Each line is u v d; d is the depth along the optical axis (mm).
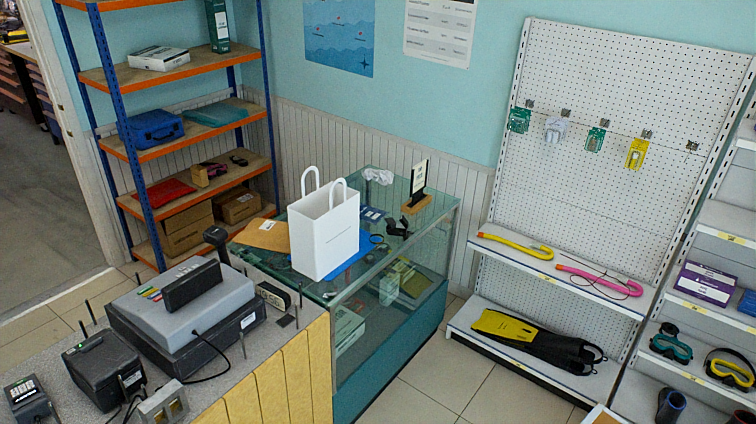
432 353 2879
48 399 1456
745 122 1836
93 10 2352
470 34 2459
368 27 2807
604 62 2100
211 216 3492
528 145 2473
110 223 3236
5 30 4931
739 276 2143
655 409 2456
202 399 1477
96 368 1393
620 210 2333
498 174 2638
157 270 3276
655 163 2151
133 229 3403
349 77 3053
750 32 1811
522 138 2476
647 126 2106
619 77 2090
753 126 1805
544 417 2553
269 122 3534
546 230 2620
